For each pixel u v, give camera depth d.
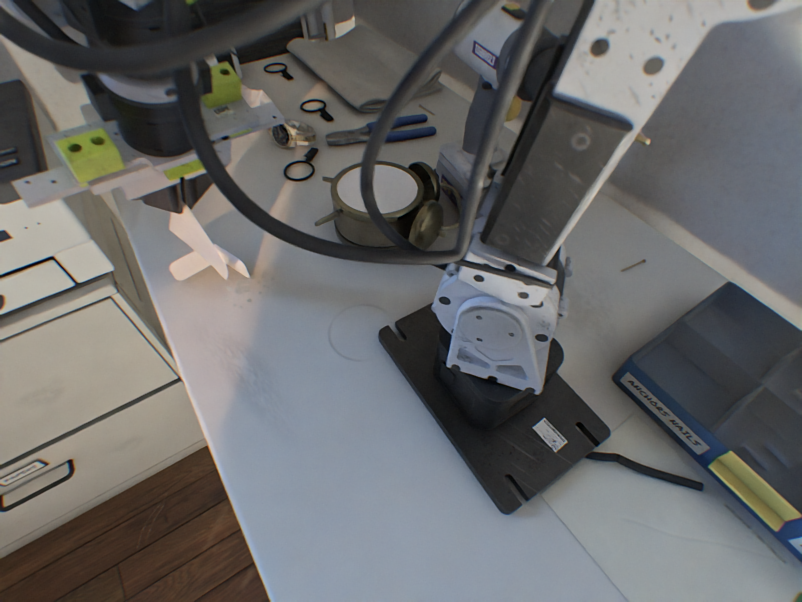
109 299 0.652
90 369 0.721
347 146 0.665
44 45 0.127
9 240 0.537
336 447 0.377
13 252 0.550
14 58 0.733
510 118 0.455
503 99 0.158
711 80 0.467
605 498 0.354
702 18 0.132
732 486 0.334
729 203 0.507
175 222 0.433
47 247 0.570
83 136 0.267
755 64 0.428
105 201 0.989
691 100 0.493
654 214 0.596
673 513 0.348
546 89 0.167
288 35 0.917
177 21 0.146
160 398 0.875
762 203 0.478
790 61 0.404
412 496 0.353
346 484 0.358
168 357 0.810
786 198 0.456
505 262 0.232
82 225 0.585
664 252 0.537
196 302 0.472
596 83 0.157
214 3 0.807
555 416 0.387
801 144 0.425
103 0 0.197
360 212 0.467
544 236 0.212
